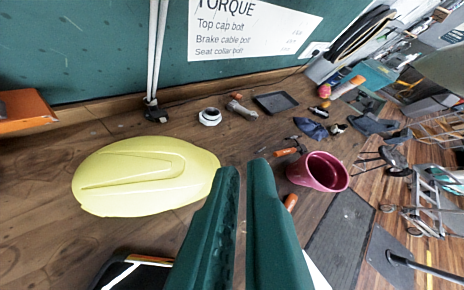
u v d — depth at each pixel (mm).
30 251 223
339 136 682
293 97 764
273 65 665
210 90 551
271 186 64
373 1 648
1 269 206
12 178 263
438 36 3431
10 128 201
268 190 59
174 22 269
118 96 360
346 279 1069
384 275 1172
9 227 230
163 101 455
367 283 1101
